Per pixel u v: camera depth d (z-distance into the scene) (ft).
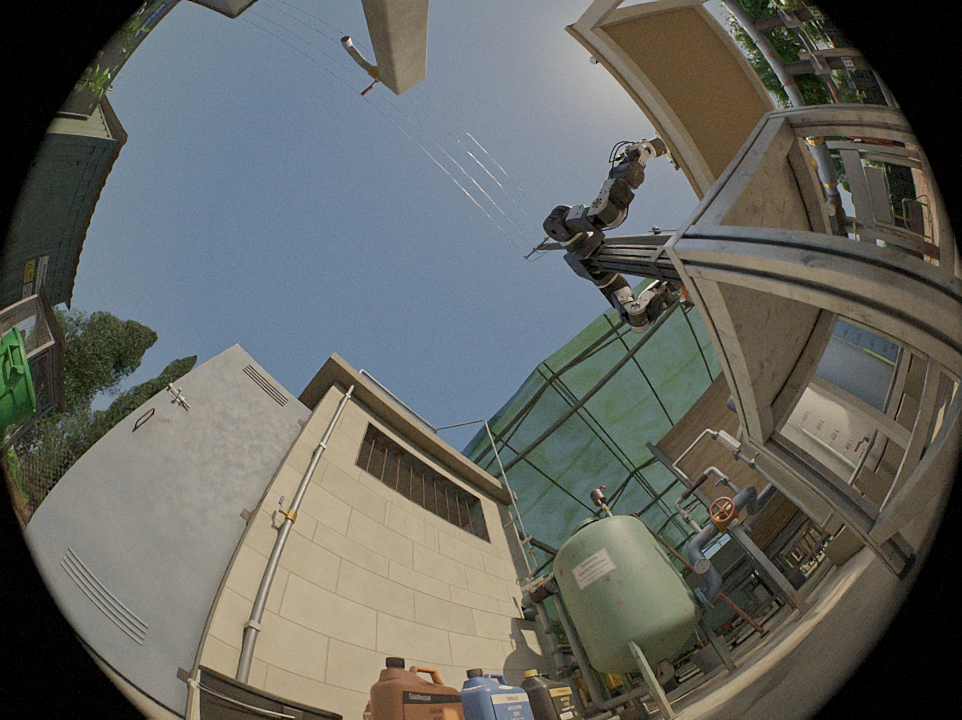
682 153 1.690
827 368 2.639
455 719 1.019
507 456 13.454
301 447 4.407
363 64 1.858
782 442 1.058
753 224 0.847
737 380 1.049
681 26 1.186
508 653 3.670
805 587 2.690
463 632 3.604
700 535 3.370
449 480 7.715
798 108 0.467
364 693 1.718
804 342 1.165
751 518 9.920
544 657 4.005
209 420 3.578
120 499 1.395
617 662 2.306
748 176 0.666
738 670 1.286
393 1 0.730
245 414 4.413
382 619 2.924
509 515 8.652
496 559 6.169
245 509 3.134
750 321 0.839
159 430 2.555
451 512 8.872
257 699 0.440
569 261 3.243
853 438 1.618
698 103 1.550
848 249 0.260
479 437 12.848
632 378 13.430
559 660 3.345
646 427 14.903
